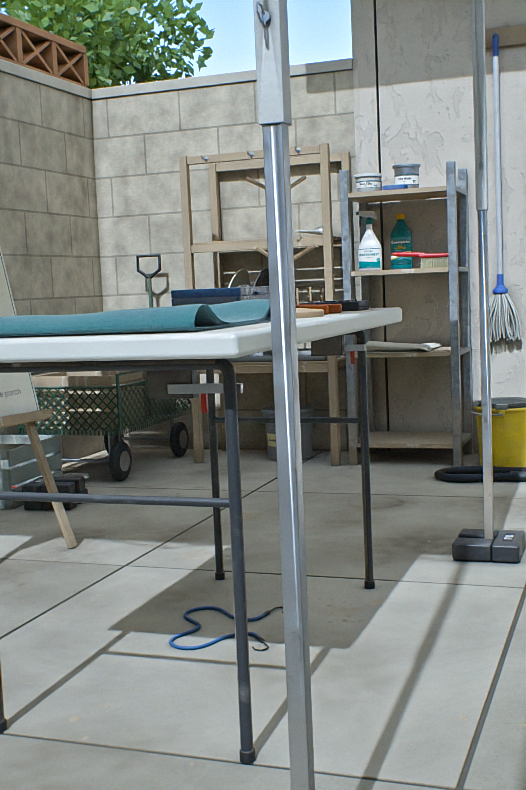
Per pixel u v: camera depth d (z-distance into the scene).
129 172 5.210
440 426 4.823
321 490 4.053
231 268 5.084
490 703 1.964
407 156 4.733
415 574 2.836
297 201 4.932
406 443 4.499
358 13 4.734
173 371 1.747
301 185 4.917
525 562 2.907
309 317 2.152
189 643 2.361
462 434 4.690
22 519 3.762
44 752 1.828
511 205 4.602
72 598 2.752
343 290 4.515
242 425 5.158
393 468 4.462
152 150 5.154
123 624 2.517
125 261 5.274
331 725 1.888
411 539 3.219
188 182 4.695
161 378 1.756
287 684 1.282
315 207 4.906
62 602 2.733
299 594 1.263
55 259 4.906
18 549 3.315
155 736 1.874
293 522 1.255
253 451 5.094
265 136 1.212
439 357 4.788
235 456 1.700
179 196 5.133
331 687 2.066
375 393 4.910
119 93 5.169
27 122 4.686
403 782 1.668
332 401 4.566
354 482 4.187
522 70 4.522
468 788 1.634
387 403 4.926
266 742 1.829
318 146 4.463
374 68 4.738
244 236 5.042
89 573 2.992
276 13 1.187
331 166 4.857
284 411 1.242
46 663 2.272
